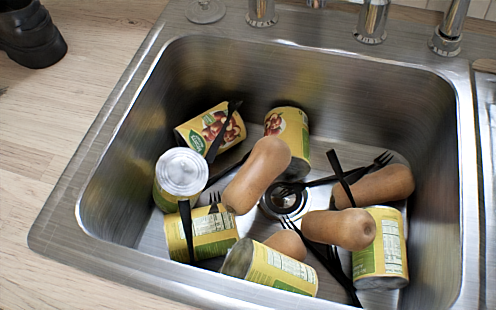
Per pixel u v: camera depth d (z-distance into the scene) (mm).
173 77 706
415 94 628
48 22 621
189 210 565
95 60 655
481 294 384
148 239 661
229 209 575
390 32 643
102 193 546
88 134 555
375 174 652
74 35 700
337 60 630
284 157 608
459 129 519
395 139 707
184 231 573
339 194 641
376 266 532
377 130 707
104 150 541
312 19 675
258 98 739
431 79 596
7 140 564
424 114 638
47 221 477
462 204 451
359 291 582
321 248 630
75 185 507
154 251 647
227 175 726
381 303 567
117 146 568
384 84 634
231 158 748
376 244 551
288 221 661
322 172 715
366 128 711
